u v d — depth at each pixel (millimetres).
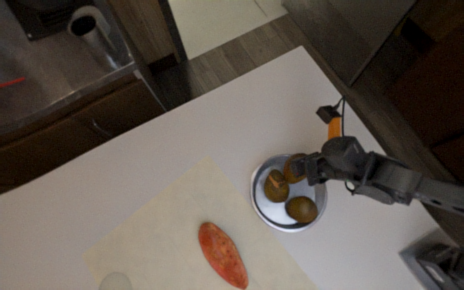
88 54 831
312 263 677
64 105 809
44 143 929
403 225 700
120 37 850
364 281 657
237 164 771
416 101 1510
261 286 661
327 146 525
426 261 624
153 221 723
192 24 2007
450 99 1309
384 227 701
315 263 677
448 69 1248
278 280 665
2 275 690
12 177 1011
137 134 812
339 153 478
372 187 451
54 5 877
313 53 1889
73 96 798
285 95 846
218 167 769
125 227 719
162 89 1819
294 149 783
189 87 1820
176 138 805
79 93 802
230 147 790
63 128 917
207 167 770
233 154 782
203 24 2004
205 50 1919
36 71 815
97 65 815
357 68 1590
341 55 1670
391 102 1742
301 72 873
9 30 868
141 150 794
